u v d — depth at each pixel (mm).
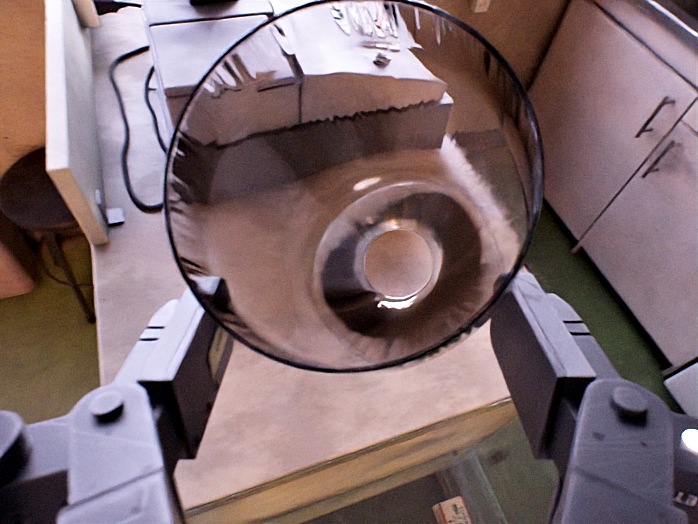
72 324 1461
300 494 554
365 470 571
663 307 1436
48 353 1403
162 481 59
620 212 1504
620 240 1530
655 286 1445
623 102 1403
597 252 1634
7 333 1429
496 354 115
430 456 673
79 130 548
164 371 85
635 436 68
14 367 1372
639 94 1348
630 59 1349
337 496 693
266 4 567
